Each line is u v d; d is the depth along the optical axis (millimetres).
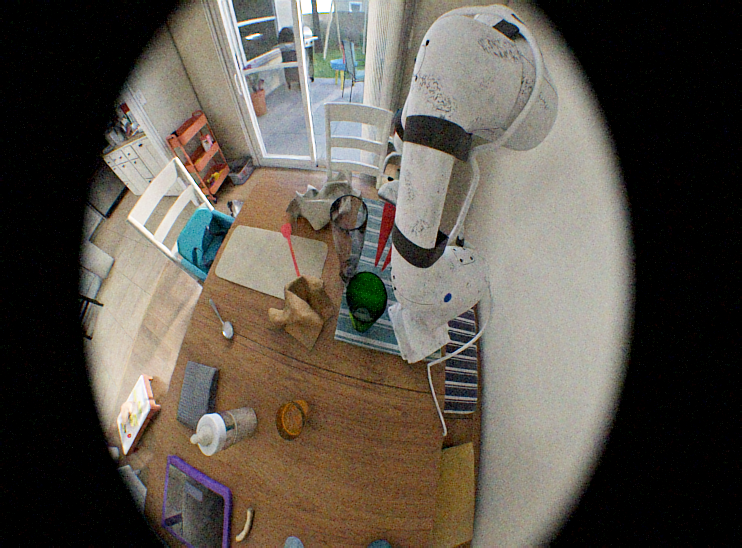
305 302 423
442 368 413
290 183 652
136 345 923
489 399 595
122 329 941
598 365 197
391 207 343
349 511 277
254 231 547
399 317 402
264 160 1854
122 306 1029
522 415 407
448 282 192
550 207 398
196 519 201
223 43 823
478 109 94
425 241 153
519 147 119
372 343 429
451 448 520
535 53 62
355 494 293
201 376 340
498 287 674
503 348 581
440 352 427
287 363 398
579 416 216
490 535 336
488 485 444
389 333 442
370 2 642
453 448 519
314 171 1858
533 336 437
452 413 599
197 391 323
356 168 897
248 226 557
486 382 642
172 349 986
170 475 225
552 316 369
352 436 345
